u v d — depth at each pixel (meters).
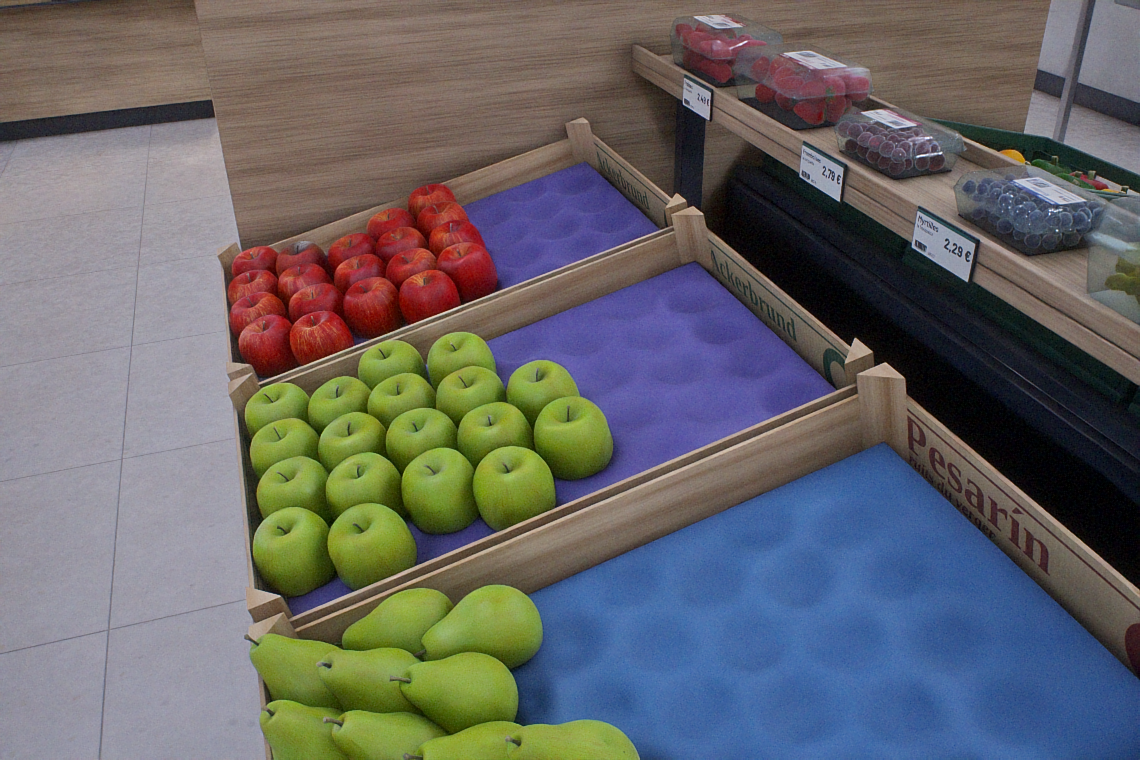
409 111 1.497
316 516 0.924
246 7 1.356
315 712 0.721
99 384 2.694
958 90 1.796
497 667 0.741
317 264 1.407
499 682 0.731
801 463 0.923
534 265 1.332
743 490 0.915
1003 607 0.741
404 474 0.937
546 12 1.491
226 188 4.006
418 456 0.950
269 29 1.379
